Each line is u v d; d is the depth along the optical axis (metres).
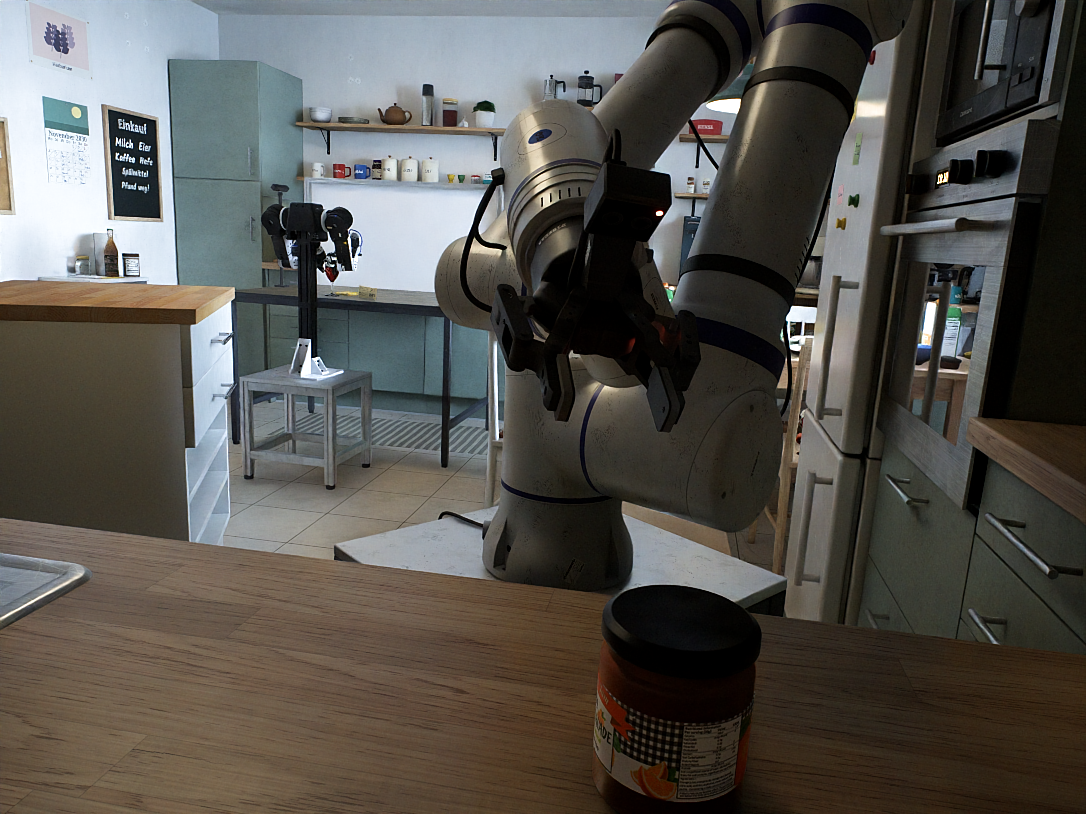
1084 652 0.882
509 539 0.981
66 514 1.931
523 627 0.471
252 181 4.833
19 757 0.335
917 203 1.622
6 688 0.383
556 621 0.480
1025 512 1.058
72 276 4.027
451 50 5.016
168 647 0.428
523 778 0.339
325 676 0.408
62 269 4.129
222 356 2.435
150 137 4.675
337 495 3.411
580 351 0.498
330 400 3.391
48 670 0.400
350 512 3.215
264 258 4.949
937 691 0.425
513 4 4.655
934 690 0.426
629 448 0.842
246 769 0.335
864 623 1.835
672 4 0.994
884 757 0.366
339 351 4.952
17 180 3.808
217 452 2.704
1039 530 1.014
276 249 3.562
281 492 3.411
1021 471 0.997
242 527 2.995
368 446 3.803
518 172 0.610
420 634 0.456
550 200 0.551
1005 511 1.122
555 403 0.442
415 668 0.420
